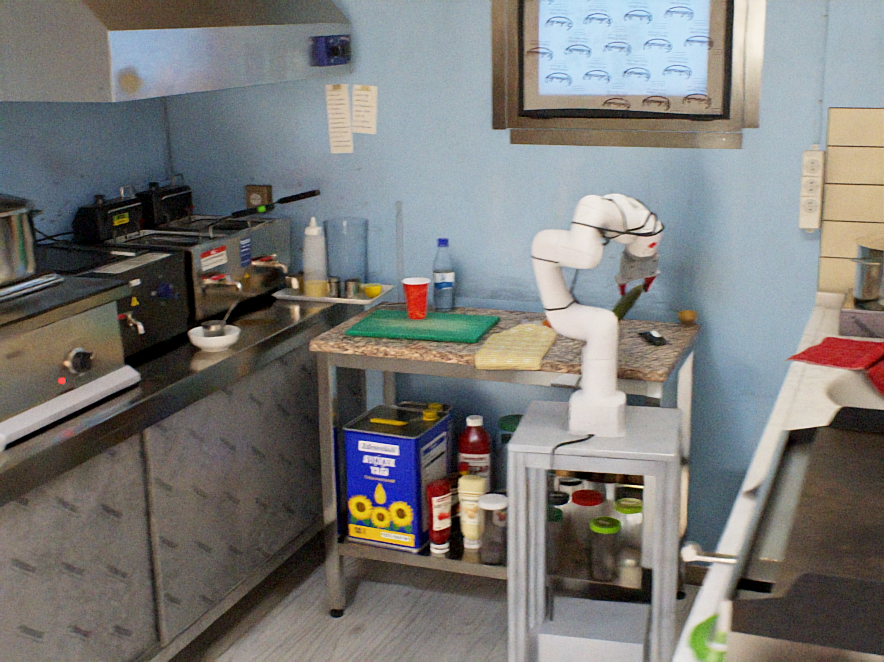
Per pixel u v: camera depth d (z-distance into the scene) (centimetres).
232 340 320.8
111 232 356.5
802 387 268.7
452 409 392.5
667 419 294.6
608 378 284.4
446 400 392.5
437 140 372.1
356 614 361.6
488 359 318.1
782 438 191.0
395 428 347.8
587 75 349.8
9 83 275.3
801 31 327.1
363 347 332.8
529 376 318.5
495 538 354.0
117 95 267.6
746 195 342.7
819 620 135.9
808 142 333.3
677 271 355.0
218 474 318.5
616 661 294.1
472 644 343.3
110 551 280.8
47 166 351.5
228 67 309.0
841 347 298.5
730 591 141.5
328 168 387.7
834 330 315.0
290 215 396.8
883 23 319.4
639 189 353.3
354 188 386.1
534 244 279.9
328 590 358.1
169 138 406.3
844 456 179.6
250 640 347.8
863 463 176.7
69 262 313.6
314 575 387.2
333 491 349.1
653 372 304.7
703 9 334.1
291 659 337.1
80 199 366.5
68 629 268.5
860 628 134.4
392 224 384.4
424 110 371.3
